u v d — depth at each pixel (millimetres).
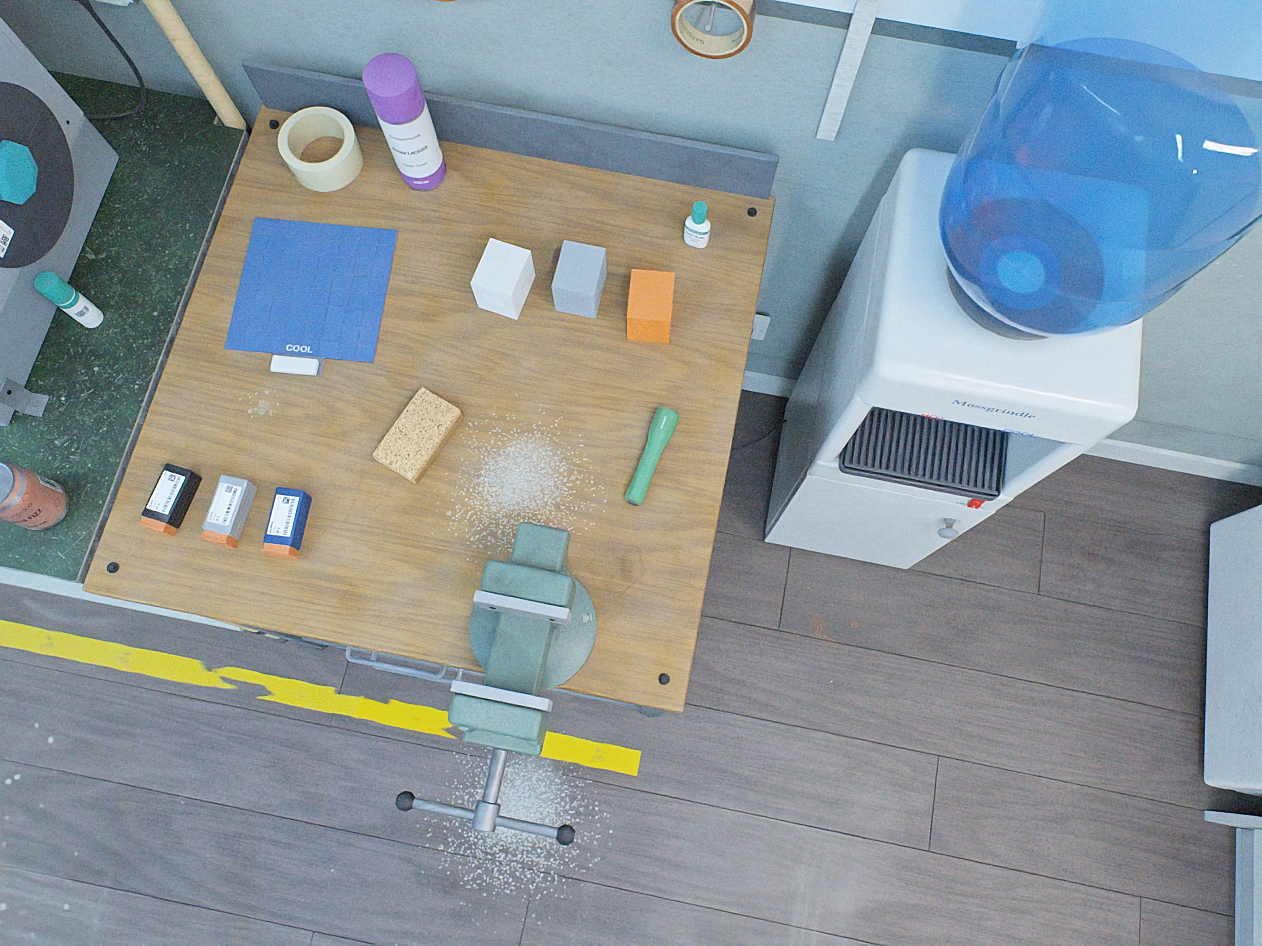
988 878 1818
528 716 973
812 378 1669
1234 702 1782
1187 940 1793
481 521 1184
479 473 1202
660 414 1196
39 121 1065
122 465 1223
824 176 1326
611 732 1885
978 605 1967
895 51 1080
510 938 1777
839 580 1978
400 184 1319
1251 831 1809
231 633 1930
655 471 1206
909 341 1087
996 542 2006
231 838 1820
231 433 1212
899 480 1390
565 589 1011
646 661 1138
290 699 1894
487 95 1302
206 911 1783
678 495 1197
